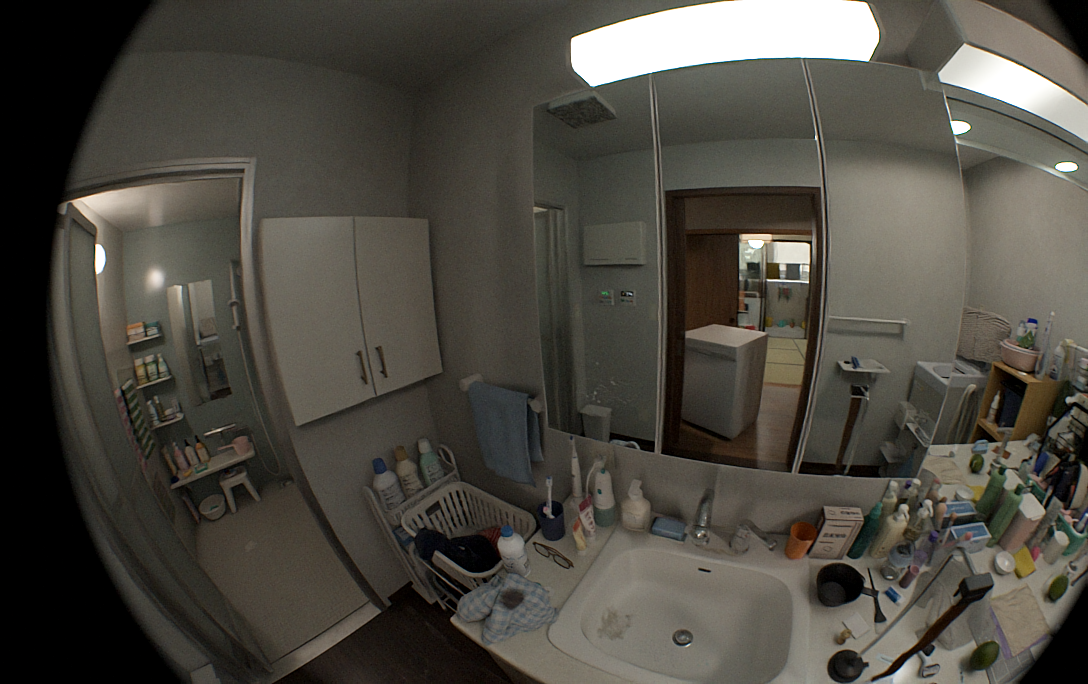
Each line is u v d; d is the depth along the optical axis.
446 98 0.914
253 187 0.528
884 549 0.450
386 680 0.507
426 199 1.038
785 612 0.439
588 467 0.907
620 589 0.654
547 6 0.641
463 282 1.005
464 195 0.938
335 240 0.708
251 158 0.493
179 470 0.694
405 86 0.932
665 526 0.725
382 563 0.934
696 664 0.420
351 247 0.760
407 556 0.908
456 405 1.165
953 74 0.215
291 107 0.564
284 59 0.457
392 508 0.901
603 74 0.514
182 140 0.245
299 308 0.625
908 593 0.315
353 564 0.801
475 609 0.440
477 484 1.232
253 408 1.419
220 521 0.825
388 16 0.513
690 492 0.764
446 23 0.633
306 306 0.644
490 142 0.852
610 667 0.361
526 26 0.713
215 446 1.054
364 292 0.818
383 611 0.851
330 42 0.507
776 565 0.553
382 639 0.700
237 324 1.266
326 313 0.704
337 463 0.848
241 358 1.355
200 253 0.986
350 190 0.864
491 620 0.416
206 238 1.015
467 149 0.901
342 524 0.814
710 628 0.517
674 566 0.658
